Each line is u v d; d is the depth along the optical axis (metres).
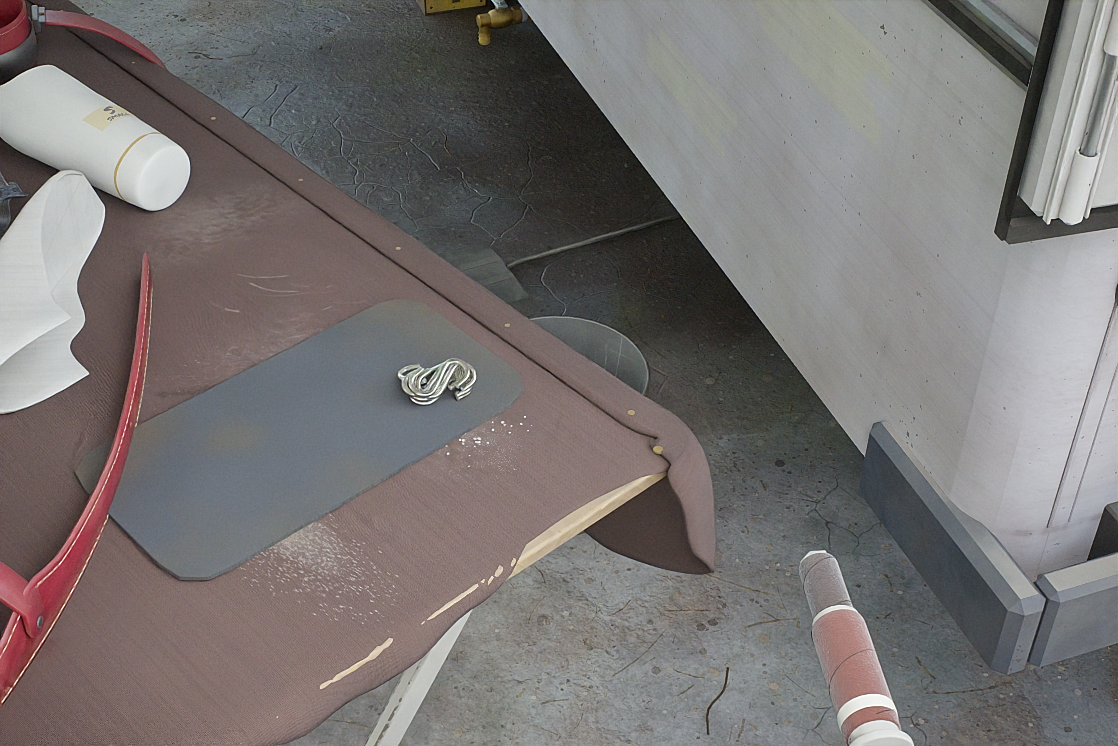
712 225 2.206
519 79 3.398
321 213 1.512
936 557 1.781
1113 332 1.567
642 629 2.279
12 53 1.617
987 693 2.209
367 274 1.444
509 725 2.148
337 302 1.413
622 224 3.015
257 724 1.073
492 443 1.283
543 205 3.054
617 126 2.457
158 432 1.273
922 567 1.816
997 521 1.731
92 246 1.454
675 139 2.261
